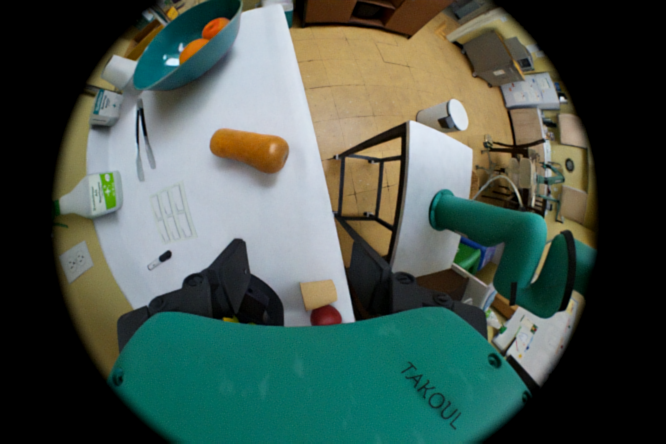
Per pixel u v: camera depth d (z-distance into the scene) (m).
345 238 1.310
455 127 0.793
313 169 0.253
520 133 1.125
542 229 0.080
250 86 0.196
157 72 0.090
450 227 0.317
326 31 0.769
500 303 0.568
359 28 0.774
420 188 0.349
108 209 0.124
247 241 0.268
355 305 0.943
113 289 0.112
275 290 0.304
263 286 0.276
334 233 0.291
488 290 0.566
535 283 0.084
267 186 0.250
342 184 0.986
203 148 0.211
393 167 1.215
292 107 0.220
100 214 0.096
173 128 0.183
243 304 0.180
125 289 0.153
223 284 0.058
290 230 0.275
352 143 1.118
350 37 0.815
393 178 1.239
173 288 0.265
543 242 0.077
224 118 0.204
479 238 0.226
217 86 0.181
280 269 0.292
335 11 0.521
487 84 1.054
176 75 0.090
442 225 0.349
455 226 0.295
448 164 0.346
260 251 0.277
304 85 0.937
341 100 1.012
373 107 1.057
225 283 0.059
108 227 0.137
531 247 0.098
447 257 0.437
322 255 0.297
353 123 1.076
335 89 0.979
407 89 1.035
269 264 0.286
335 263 0.305
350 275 0.106
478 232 0.226
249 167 0.237
